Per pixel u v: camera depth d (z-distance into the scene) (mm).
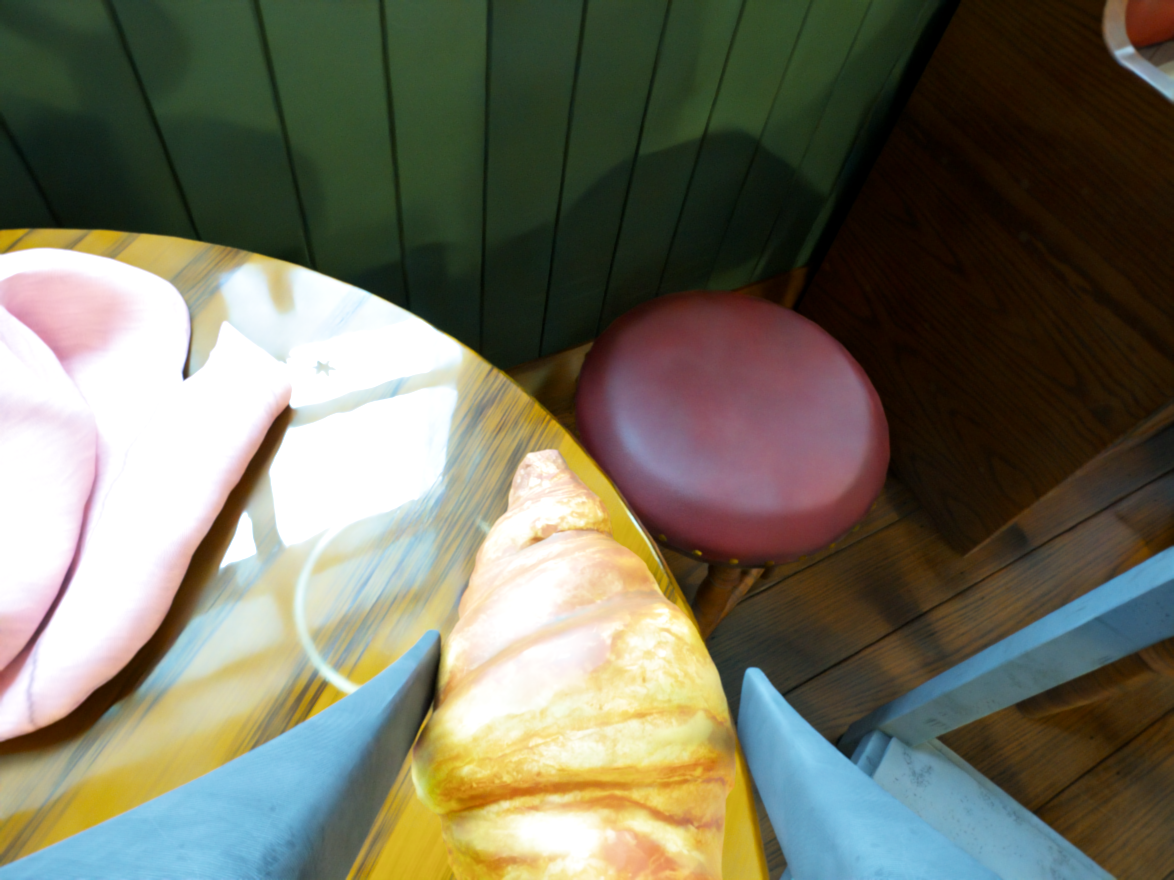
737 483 707
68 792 274
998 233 975
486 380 388
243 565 325
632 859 138
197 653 304
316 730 115
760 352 790
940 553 1223
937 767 900
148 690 295
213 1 563
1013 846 864
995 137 935
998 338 1027
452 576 332
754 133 976
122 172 630
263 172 691
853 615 1151
